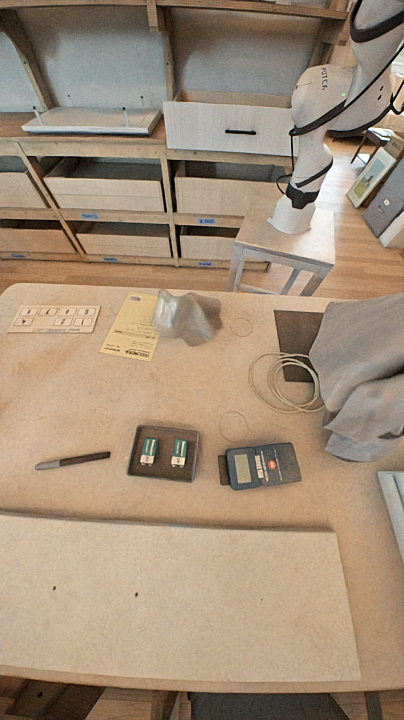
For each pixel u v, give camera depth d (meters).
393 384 0.191
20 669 0.237
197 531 0.301
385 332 0.213
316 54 0.941
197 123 0.898
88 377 0.436
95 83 1.120
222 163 1.425
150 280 1.636
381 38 0.330
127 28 0.946
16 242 1.549
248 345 0.488
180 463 0.343
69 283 1.596
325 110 0.461
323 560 0.287
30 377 0.431
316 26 0.915
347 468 0.364
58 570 0.273
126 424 0.391
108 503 0.329
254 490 0.344
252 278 1.685
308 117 0.480
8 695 0.259
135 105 1.202
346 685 0.239
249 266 1.684
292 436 0.389
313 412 0.413
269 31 0.939
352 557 0.303
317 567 0.284
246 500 0.337
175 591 0.268
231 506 0.332
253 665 0.236
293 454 0.344
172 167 1.494
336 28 0.769
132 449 0.351
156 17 0.722
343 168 2.980
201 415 0.404
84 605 0.257
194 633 0.249
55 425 0.386
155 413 0.403
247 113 0.861
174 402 0.415
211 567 0.281
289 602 0.265
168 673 0.231
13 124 1.077
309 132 0.506
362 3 0.320
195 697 0.550
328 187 2.617
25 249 1.608
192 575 0.276
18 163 1.452
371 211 2.127
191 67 1.059
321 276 0.716
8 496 0.327
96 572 0.274
